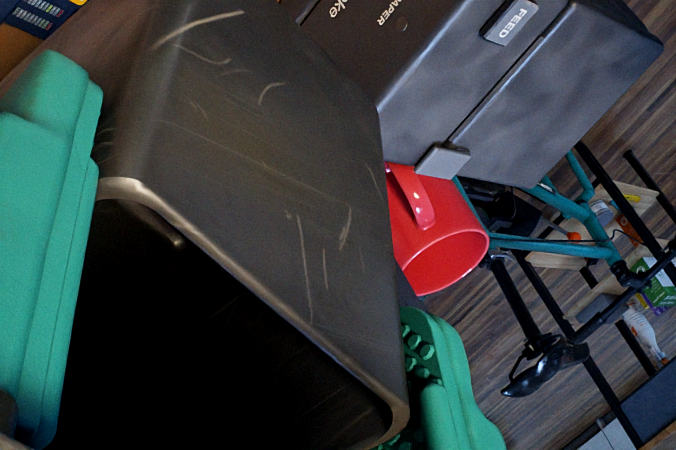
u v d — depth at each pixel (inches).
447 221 27.66
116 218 9.27
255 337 8.00
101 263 8.70
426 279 30.10
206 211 5.30
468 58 19.84
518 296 70.42
